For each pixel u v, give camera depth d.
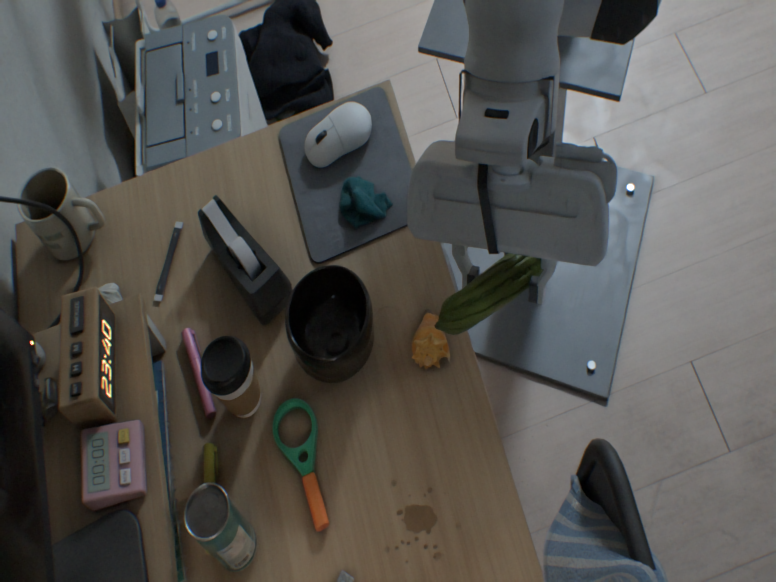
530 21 0.670
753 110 2.046
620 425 1.768
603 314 1.863
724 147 2.014
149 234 1.223
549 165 0.747
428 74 2.227
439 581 0.967
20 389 0.850
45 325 1.183
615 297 1.876
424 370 1.077
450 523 0.992
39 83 1.583
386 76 2.244
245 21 2.396
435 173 0.767
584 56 1.262
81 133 1.777
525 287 0.813
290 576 0.992
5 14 1.491
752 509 1.663
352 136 1.205
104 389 0.958
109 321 1.011
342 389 1.082
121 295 1.186
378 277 1.143
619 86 1.231
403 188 1.192
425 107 2.183
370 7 2.354
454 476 1.015
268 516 1.025
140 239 1.222
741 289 1.858
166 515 0.934
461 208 0.782
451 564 0.973
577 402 1.801
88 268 1.213
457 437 1.035
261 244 1.190
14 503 0.772
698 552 1.643
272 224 1.202
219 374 0.993
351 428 1.058
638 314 1.866
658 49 2.160
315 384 1.090
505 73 0.689
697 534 1.657
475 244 0.792
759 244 1.897
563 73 1.254
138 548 0.907
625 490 0.817
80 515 0.945
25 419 0.841
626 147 2.051
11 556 0.740
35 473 0.827
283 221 1.201
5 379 0.826
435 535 0.989
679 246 1.922
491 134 0.674
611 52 1.259
